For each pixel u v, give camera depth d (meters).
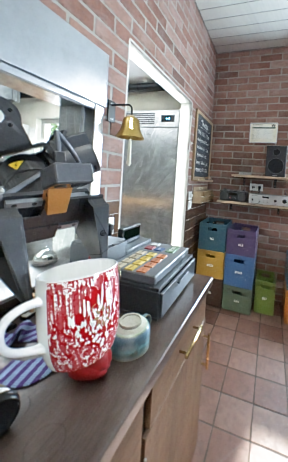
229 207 2.729
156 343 0.597
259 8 1.988
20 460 0.341
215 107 2.772
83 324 0.221
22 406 0.417
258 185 2.599
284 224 2.539
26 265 0.237
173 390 0.698
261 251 2.617
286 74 2.520
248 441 1.162
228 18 2.139
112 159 1.111
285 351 1.803
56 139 0.256
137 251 0.904
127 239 0.943
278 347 1.841
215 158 2.775
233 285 2.288
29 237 0.292
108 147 1.077
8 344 0.550
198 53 2.150
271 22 2.151
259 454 1.109
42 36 0.670
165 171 2.205
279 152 2.335
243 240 2.253
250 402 1.367
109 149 1.085
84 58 0.819
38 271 0.804
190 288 0.905
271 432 1.210
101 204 0.322
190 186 2.217
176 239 2.147
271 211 2.578
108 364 0.495
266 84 2.584
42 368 0.492
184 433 0.847
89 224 0.317
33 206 0.275
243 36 2.389
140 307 0.696
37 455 0.348
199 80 2.227
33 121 3.720
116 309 0.255
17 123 0.300
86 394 0.448
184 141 2.113
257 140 2.612
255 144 2.627
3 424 0.369
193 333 0.861
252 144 2.638
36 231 0.294
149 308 0.688
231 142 2.715
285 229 2.535
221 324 2.081
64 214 0.310
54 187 0.250
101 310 0.234
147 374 0.502
